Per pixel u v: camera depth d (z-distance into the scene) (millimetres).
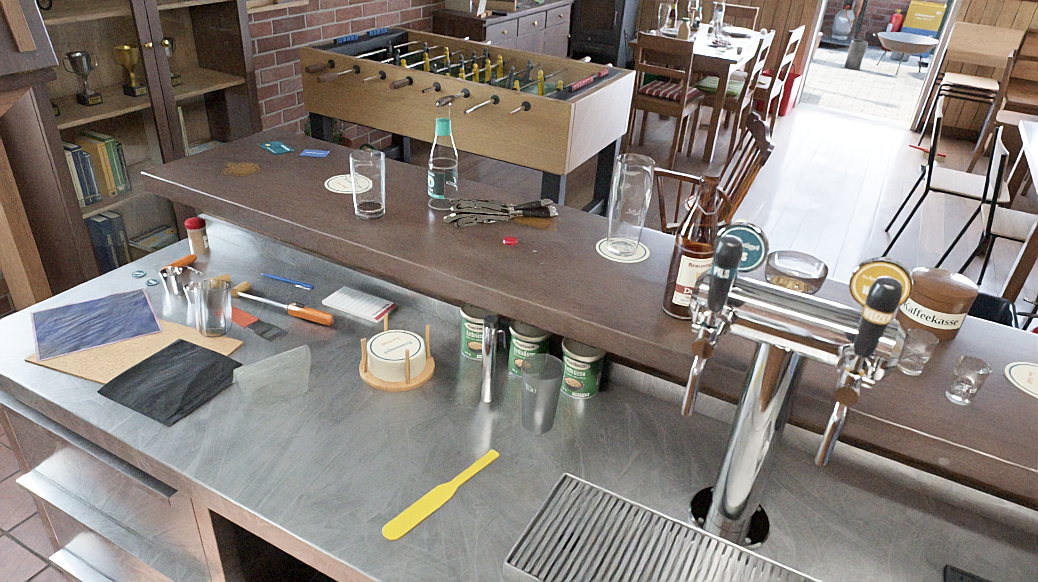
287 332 1427
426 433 1204
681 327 1172
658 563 972
